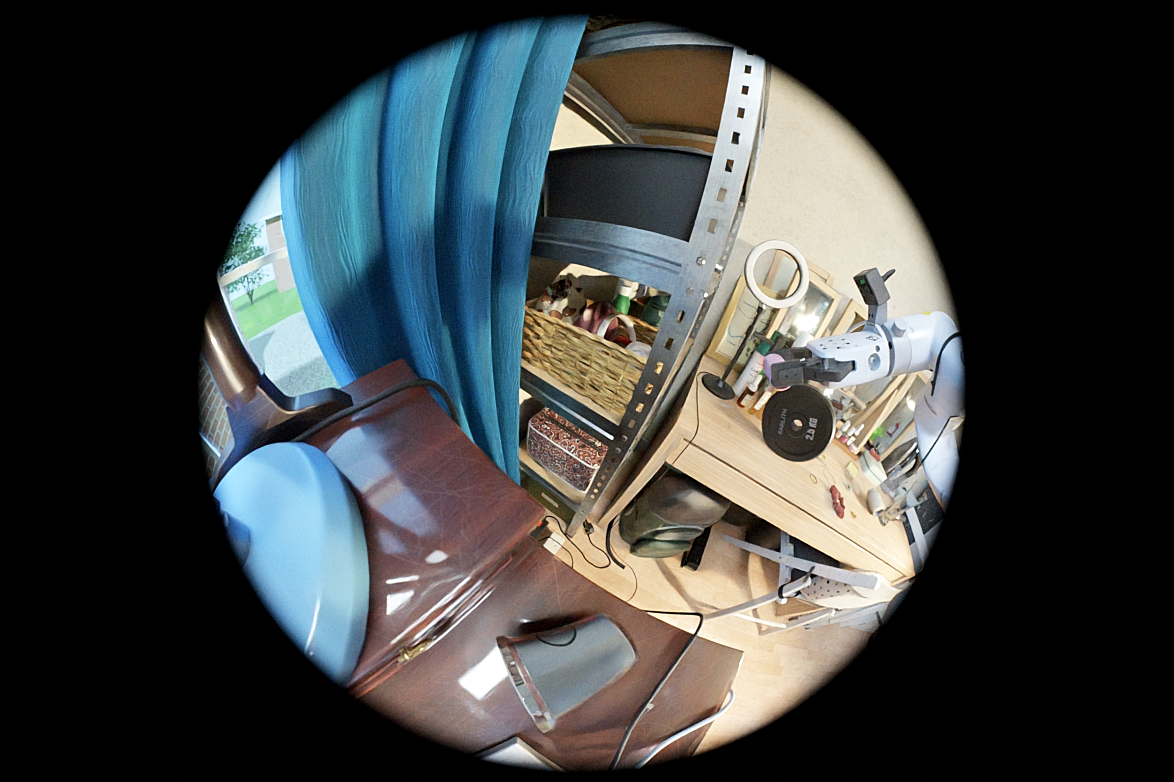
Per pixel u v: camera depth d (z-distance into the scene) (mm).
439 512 83
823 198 273
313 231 60
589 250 259
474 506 91
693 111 178
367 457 89
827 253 369
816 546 306
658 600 648
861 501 284
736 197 132
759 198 428
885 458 365
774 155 292
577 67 112
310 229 57
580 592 166
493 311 314
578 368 398
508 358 354
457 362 344
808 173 254
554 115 129
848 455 450
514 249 245
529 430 652
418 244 135
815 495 310
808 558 389
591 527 860
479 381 313
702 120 196
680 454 457
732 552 823
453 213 180
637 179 195
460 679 69
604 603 158
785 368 196
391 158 80
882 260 216
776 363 203
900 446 300
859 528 218
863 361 117
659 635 130
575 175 230
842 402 387
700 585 695
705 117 183
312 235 62
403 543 65
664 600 647
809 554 400
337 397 99
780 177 332
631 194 213
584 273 641
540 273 497
